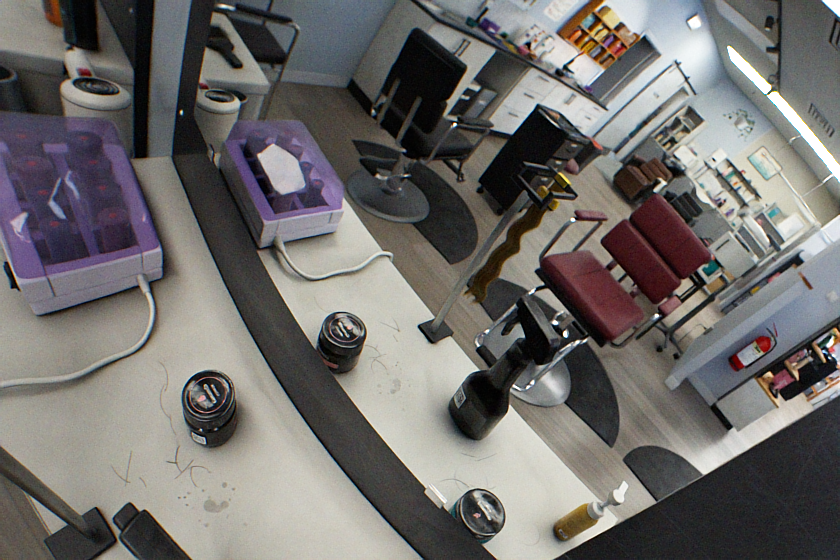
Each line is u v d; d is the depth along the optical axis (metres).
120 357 0.151
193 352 0.242
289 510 0.307
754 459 0.251
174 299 0.221
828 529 0.265
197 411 0.210
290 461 0.329
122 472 0.141
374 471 0.364
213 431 0.232
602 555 0.330
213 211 0.241
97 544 0.102
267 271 0.267
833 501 0.253
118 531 0.125
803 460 0.243
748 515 0.274
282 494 0.306
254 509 0.271
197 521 0.207
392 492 0.373
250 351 0.317
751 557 0.293
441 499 0.339
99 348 0.129
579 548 0.333
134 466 0.155
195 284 0.251
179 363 0.223
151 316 0.185
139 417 0.168
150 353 0.188
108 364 0.139
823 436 0.232
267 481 0.295
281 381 0.344
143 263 0.164
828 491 0.250
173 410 0.208
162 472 0.183
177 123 0.172
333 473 0.371
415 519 0.385
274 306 0.288
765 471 0.253
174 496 0.190
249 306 0.300
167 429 0.198
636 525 0.303
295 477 0.327
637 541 0.311
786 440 0.239
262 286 0.279
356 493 0.387
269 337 0.314
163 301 0.206
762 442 0.244
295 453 0.337
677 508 0.285
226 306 0.293
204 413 0.217
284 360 0.324
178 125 0.174
